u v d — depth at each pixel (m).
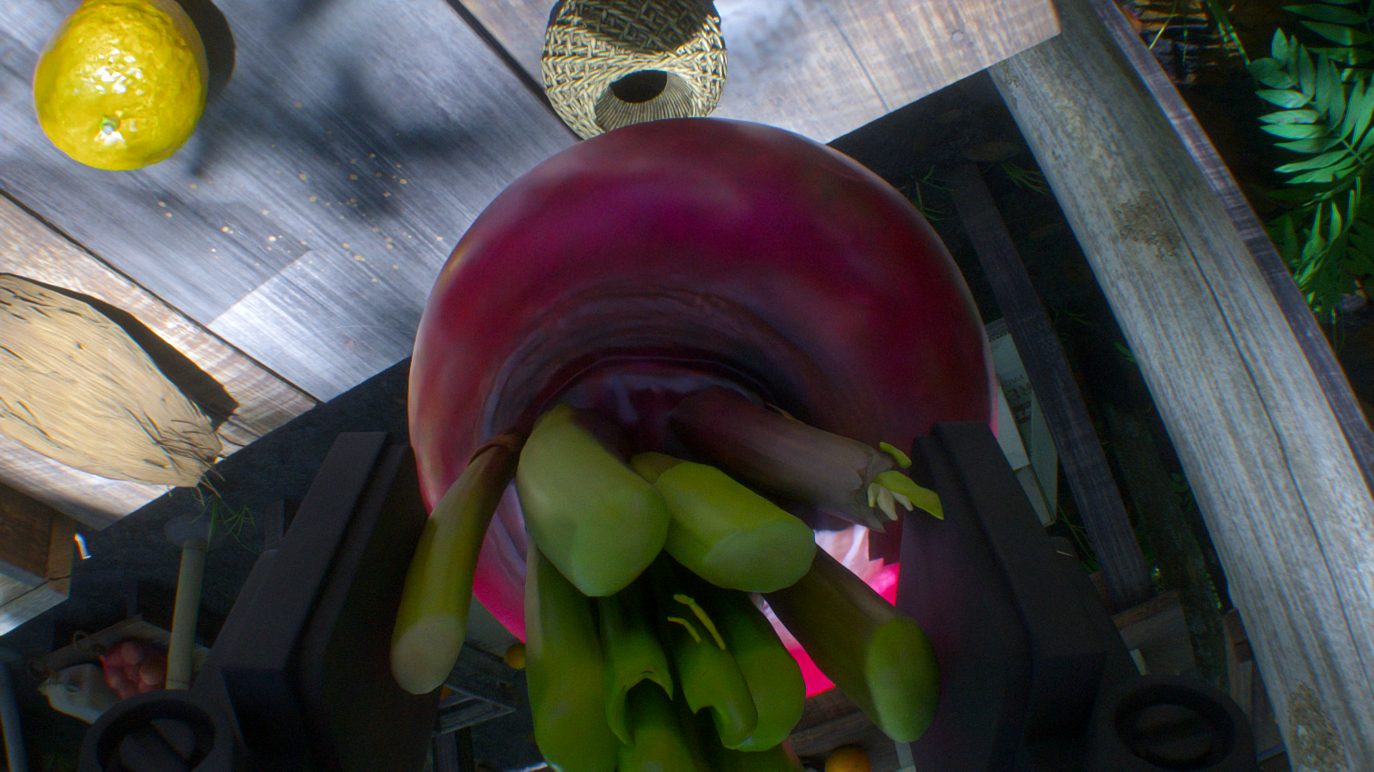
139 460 0.537
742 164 0.134
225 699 0.082
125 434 0.525
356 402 1.966
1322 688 0.374
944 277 0.137
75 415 0.512
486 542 0.143
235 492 2.144
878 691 0.091
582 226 0.133
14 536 0.594
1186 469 0.473
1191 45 1.408
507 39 0.413
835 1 0.421
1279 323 0.458
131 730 0.073
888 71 0.457
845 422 0.127
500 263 0.138
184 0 0.366
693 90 0.380
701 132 0.141
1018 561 0.084
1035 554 0.085
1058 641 0.075
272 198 0.459
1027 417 1.851
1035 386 1.487
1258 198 1.655
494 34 0.411
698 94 0.381
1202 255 0.476
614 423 0.128
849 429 0.127
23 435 0.507
